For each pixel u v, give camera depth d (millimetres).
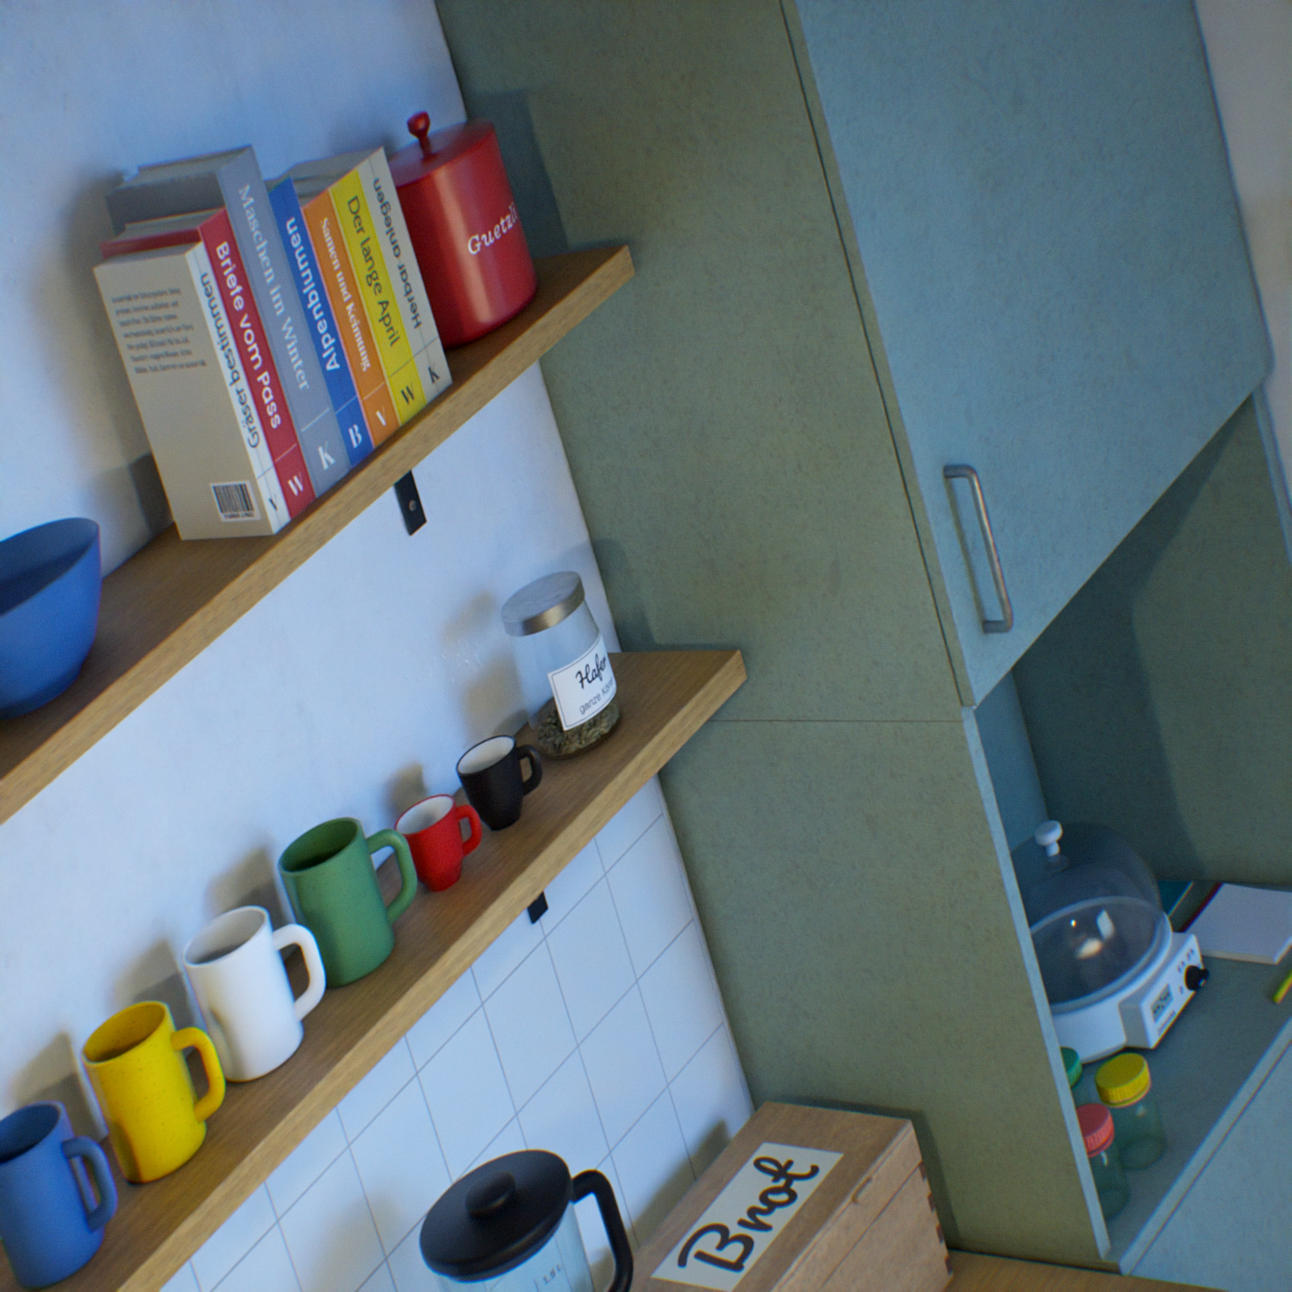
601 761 3054
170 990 2875
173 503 2809
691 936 3371
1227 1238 3323
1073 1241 3209
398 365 2839
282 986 2793
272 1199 2950
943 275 2984
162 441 2785
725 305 3024
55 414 2787
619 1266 2985
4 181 2750
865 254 2900
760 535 3111
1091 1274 3181
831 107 2866
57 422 2789
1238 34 3285
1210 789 3652
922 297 2960
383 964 2880
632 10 2957
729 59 2905
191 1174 2696
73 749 2554
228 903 2924
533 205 3138
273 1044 2785
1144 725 3679
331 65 3023
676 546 3193
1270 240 3356
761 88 2893
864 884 3205
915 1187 3222
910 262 2948
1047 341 3103
